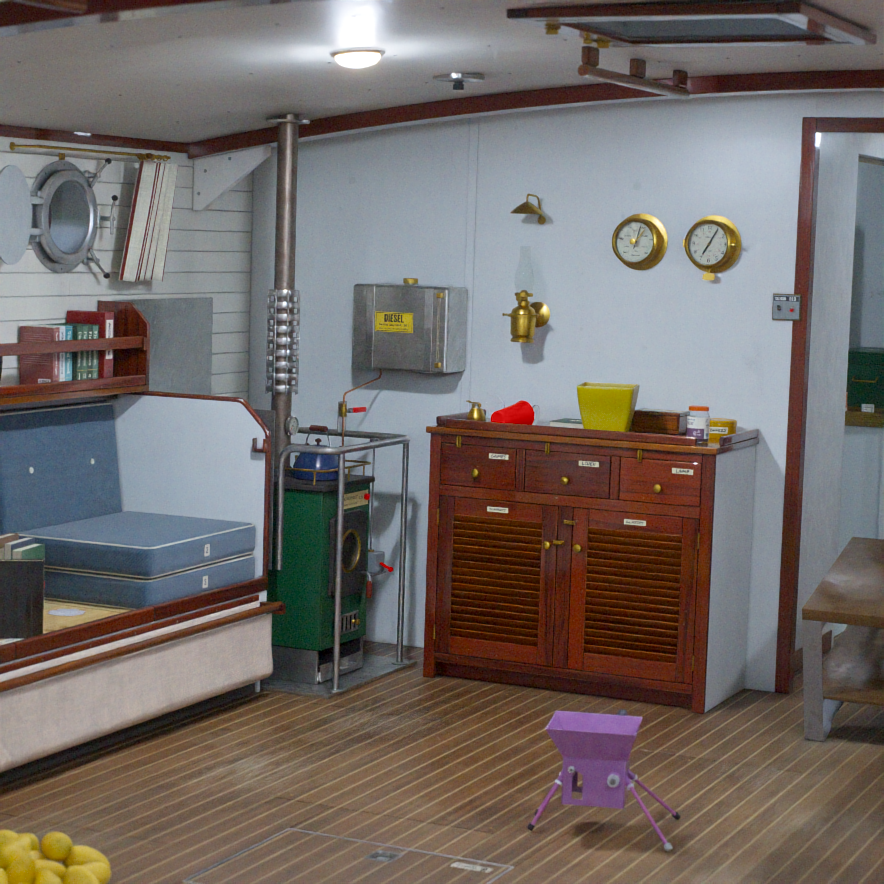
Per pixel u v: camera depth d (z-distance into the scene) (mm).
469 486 6933
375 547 7594
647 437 6617
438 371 7244
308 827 5224
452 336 7254
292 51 5457
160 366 7201
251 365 7760
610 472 6699
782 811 5513
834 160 7323
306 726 6288
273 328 6909
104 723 5778
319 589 6779
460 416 7153
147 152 7053
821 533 7532
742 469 6822
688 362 7023
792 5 4501
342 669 6961
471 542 6934
